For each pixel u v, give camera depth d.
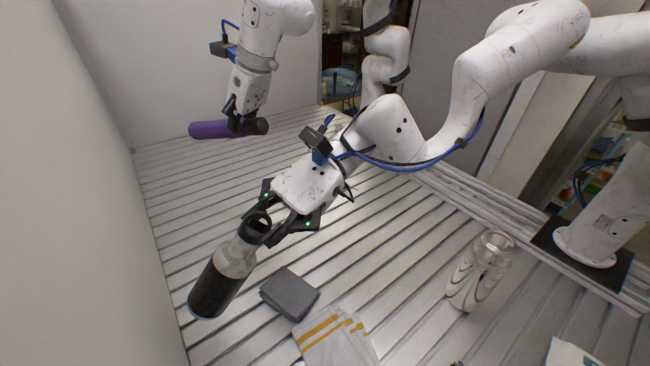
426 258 0.665
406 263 0.651
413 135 0.405
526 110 1.027
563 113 0.941
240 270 0.395
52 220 0.217
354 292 0.585
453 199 0.828
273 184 0.437
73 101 0.469
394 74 0.897
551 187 1.149
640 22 0.333
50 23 0.573
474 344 0.507
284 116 1.364
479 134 1.277
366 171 0.972
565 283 0.619
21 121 0.240
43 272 0.176
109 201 0.415
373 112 0.394
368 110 0.410
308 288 0.572
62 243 0.217
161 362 0.327
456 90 0.412
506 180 1.185
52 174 0.255
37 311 0.155
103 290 0.254
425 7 1.262
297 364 0.480
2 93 0.228
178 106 1.071
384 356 0.490
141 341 0.293
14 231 0.166
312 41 1.291
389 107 0.383
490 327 0.544
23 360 0.131
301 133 0.390
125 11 0.836
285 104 1.381
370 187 0.894
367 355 0.480
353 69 4.638
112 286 0.280
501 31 0.365
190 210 0.778
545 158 1.062
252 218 0.409
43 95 0.328
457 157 1.416
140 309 0.336
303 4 0.485
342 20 4.432
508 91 1.114
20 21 0.368
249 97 0.548
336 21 4.320
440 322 0.538
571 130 0.965
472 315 0.551
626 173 0.522
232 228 0.726
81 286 0.217
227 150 1.062
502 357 0.489
